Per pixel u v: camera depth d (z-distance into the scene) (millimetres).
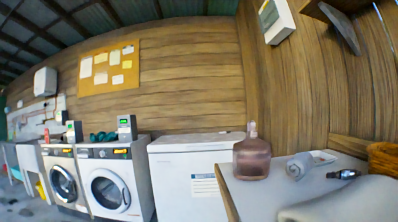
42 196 1434
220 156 1092
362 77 248
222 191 322
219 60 1623
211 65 1635
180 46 1632
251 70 1375
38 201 1360
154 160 1124
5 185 1375
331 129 454
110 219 1237
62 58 1725
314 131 577
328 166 313
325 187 223
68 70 1737
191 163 1110
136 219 1211
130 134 1207
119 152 1146
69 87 1761
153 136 1752
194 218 1158
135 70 1675
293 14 544
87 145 1163
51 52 1886
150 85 1696
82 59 1696
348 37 226
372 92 213
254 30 1113
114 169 1171
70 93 1769
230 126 1697
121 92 1723
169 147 1103
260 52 1099
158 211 1170
